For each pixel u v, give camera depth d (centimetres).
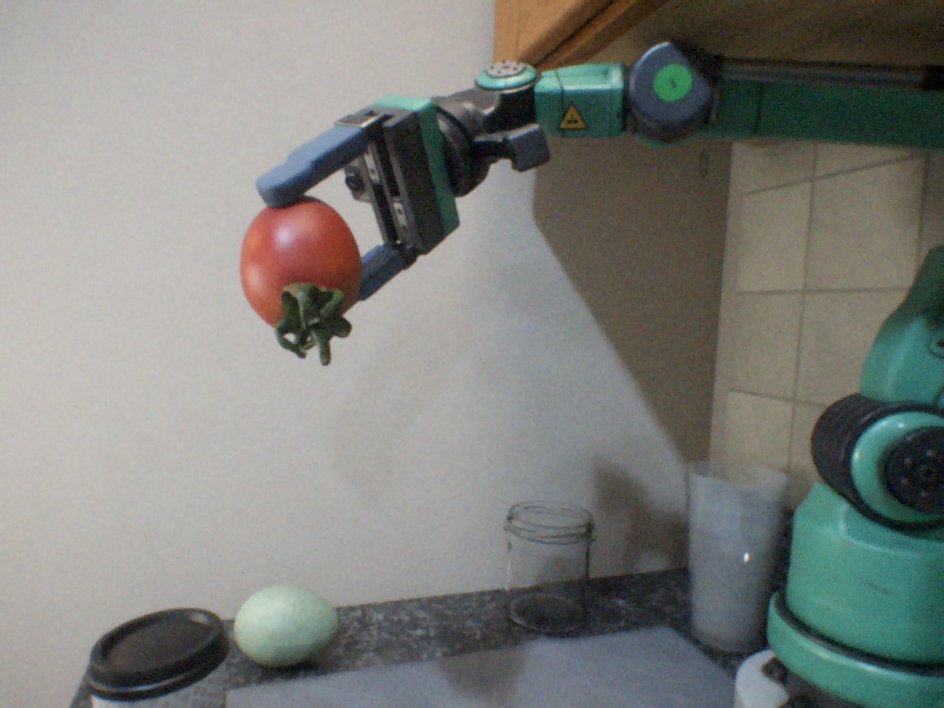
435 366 61.8
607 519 70.0
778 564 61.2
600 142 65.6
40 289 50.2
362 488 60.4
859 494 34.3
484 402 63.8
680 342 71.1
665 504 72.4
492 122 36.0
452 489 63.5
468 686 45.7
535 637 54.1
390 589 62.2
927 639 32.5
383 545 61.6
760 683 40.0
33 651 52.3
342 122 30.7
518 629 55.3
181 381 54.3
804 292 60.3
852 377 55.3
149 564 54.7
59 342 51.0
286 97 55.1
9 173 48.9
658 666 49.8
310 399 58.0
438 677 46.9
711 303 72.1
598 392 68.1
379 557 61.6
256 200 55.0
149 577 54.8
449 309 61.7
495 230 62.6
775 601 39.5
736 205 70.4
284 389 57.2
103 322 51.9
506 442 65.0
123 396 52.9
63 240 50.5
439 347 61.7
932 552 32.5
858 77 39.1
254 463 56.9
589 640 53.4
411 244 35.5
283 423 57.4
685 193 69.6
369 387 59.8
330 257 27.6
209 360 54.9
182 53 52.1
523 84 37.8
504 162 62.3
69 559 52.6
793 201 61.7
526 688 46.2
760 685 39.8
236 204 54.5
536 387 65.6
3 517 50.8
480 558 65.2
